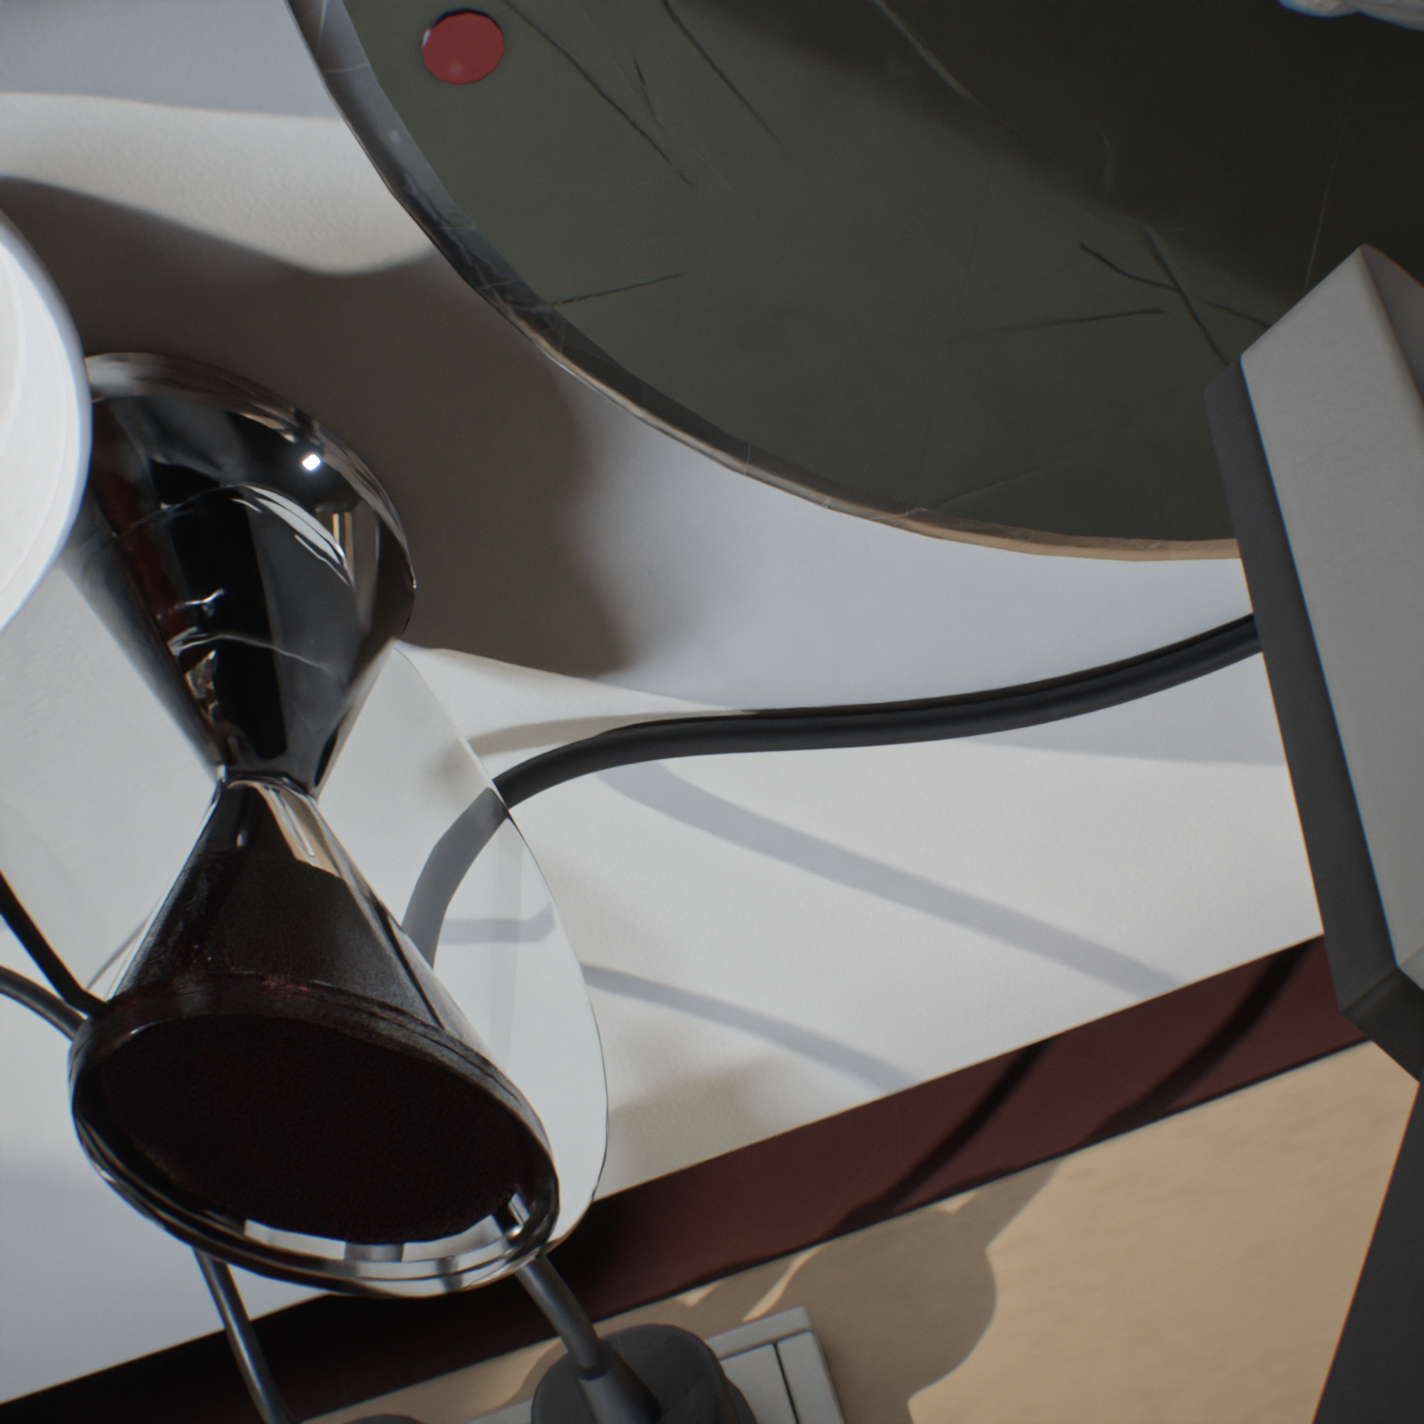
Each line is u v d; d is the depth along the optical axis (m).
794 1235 0.575
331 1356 0.585
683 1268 0.577
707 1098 0.553
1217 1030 0.579
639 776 0.488
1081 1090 0.579
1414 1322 0.050
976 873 0.525
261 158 0.389
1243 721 0.513
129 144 0.383
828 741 0.484
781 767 0.494
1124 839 0.528
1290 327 0.088
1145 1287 0.531
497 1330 0.579
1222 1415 0.510
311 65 0.381
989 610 0.480
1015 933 0.539
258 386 0.414
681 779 0.491
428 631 0.455
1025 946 0.543
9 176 0.381
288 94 0.383
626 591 0.459
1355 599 0.073
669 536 0.453
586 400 0.431
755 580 0.463
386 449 0.429
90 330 0.402
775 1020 0.541
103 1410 0.590
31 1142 0.518
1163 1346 0.522
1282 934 0.559
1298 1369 0.511
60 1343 0.562
